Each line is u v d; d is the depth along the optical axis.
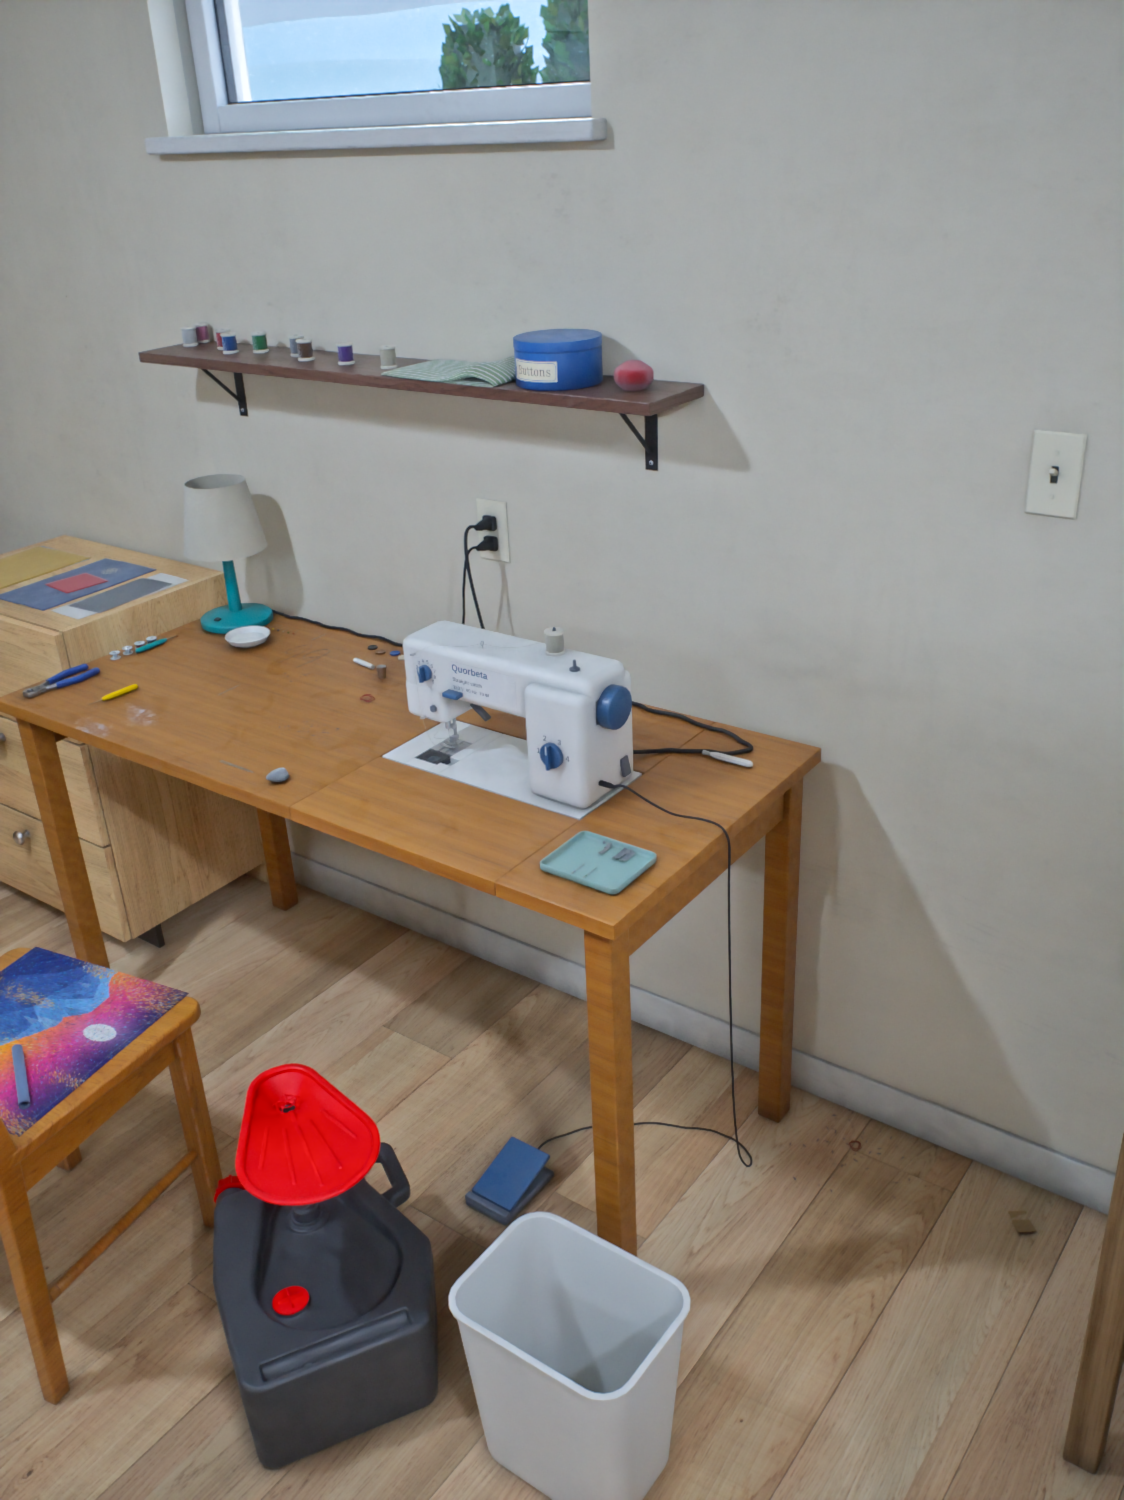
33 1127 1.818
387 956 2.927
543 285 2.140
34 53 2.656
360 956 2.932
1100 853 1.939
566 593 2.363
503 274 2.179
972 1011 2.184
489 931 2.849
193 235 2.583
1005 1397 1.875
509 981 2.823
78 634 2.632
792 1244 2.142
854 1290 2.054
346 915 3.085
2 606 2.758
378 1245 1.999
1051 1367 1.915
